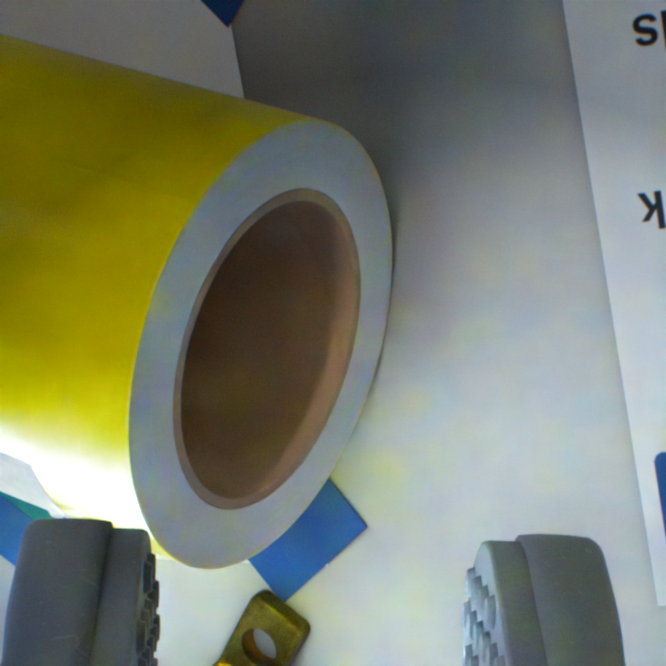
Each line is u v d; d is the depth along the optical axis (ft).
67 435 1.247
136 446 1.227
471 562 1.568
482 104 1.382
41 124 1.258
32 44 1.380
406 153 1.435
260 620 1.699
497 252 1.429
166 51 1.514
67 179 1.225
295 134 1.266
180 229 1.182
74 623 0.448
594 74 1.317
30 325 1.225
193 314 1.232
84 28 1.549
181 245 1.187
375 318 1.487
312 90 1.457
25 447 1.285
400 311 1.500
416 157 1.432
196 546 1.354
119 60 1.544
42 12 1.566
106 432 1.223
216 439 1.476
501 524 1.535
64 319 1.210
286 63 1.459
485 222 1.423
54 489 1.313
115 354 1.195
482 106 1.383
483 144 1.396
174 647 1.807
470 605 0.532
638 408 1.411
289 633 1.686
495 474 1.517
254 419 1.484
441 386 1.509
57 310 1.212
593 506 1.479
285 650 1.698
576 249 1.391
